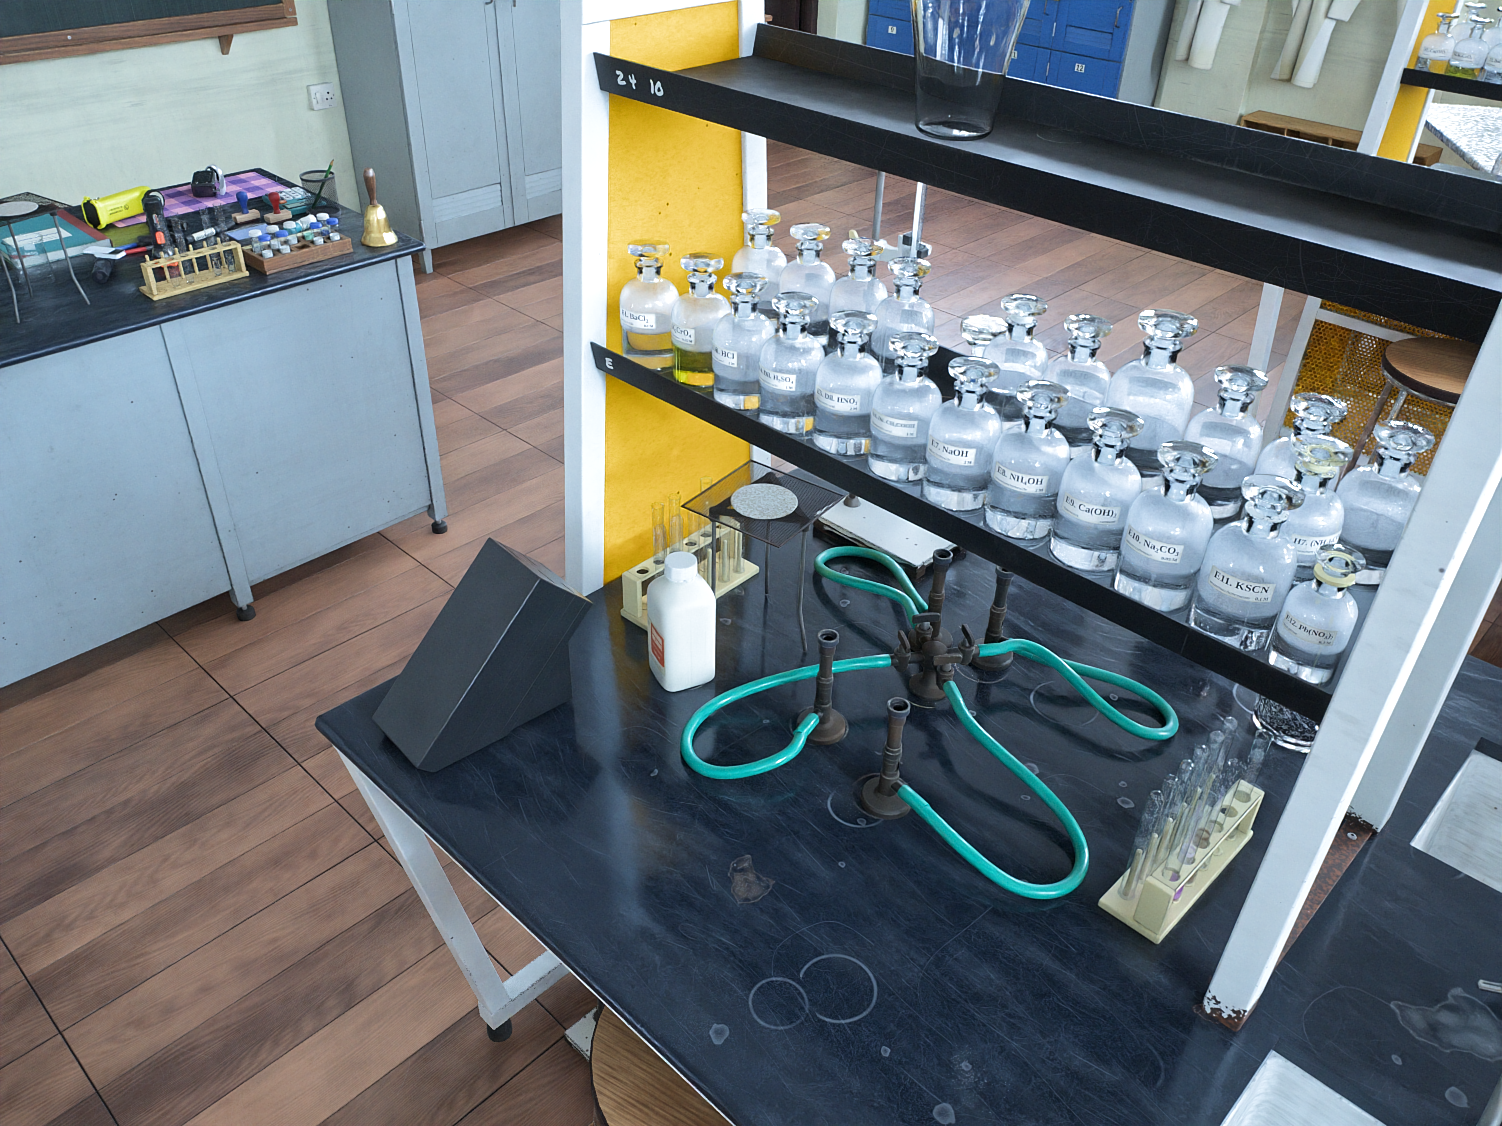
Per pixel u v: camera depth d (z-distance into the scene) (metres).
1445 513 0.839
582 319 1.451
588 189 1.373
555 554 3.178
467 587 1.404
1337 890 1.270
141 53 4.105
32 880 2.246
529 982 1.991
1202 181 1.085
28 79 3.896
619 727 1.450
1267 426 3.415
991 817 1.344
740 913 1.225
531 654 1.394
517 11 4.558
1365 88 5.436
